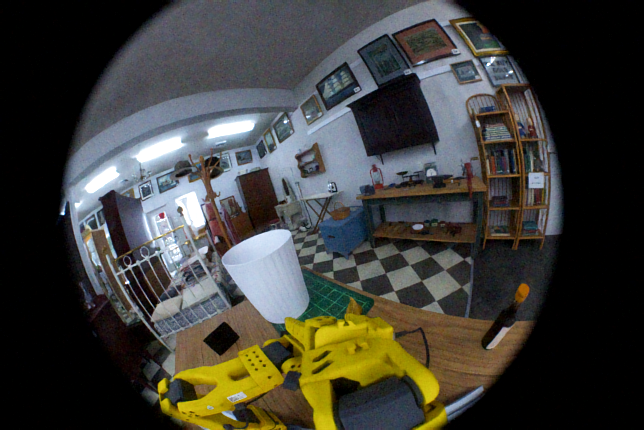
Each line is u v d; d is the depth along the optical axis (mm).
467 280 808
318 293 556
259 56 1420
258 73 1827
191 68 1010
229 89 1922
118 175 1537
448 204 1453
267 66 1721
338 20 922
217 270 1648
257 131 4062
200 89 1537
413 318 297
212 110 1803
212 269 1694
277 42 1230
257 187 4691
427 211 1728
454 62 607
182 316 808
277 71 1940
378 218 2437
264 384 78
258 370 89
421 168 1586
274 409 130
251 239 588
